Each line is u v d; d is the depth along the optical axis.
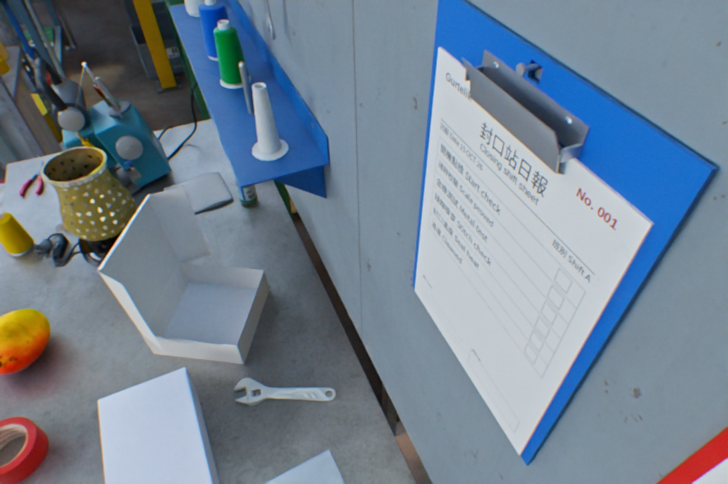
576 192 0.279
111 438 0.858
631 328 0.282
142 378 1.034
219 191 1.432
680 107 0.215
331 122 0.732
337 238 0.929
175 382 0.932
